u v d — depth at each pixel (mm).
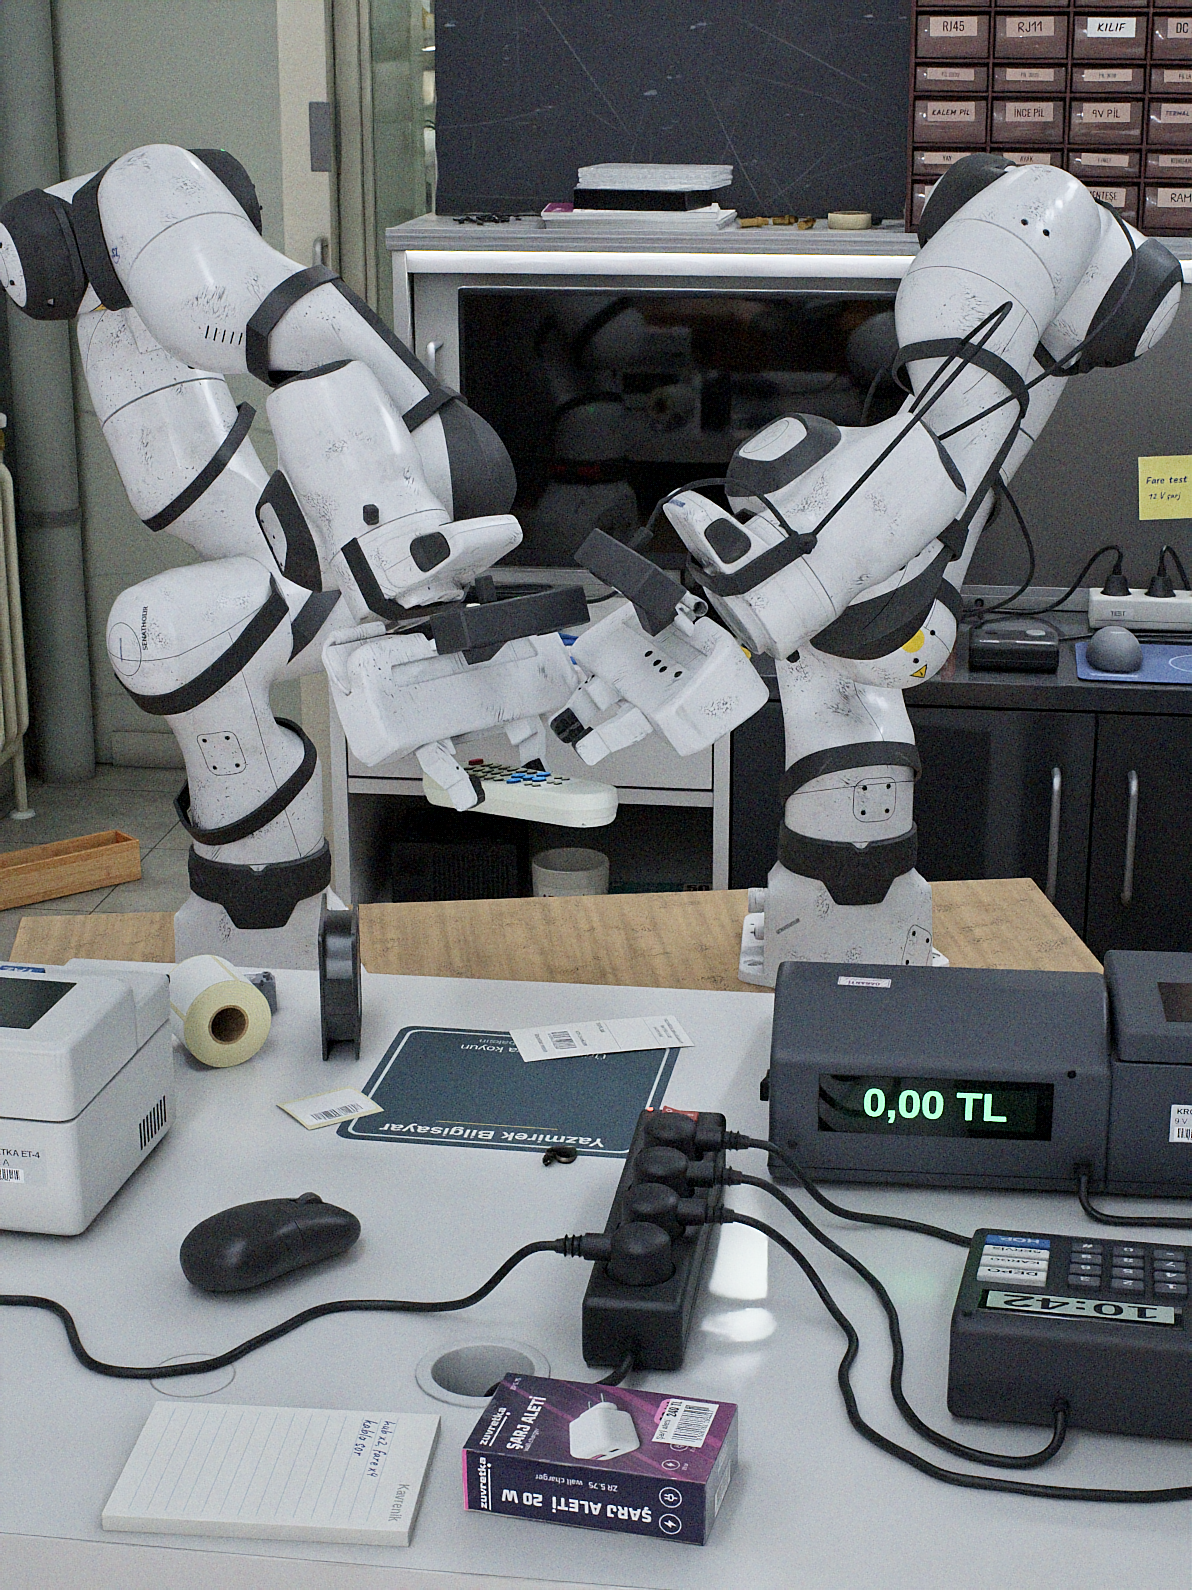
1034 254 1866
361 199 3419
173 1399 1328
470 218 3149
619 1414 1248
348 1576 1188
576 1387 1272
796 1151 1554
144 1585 1206
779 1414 1313
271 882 2111
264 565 2074
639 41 3196
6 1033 1474
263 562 2077
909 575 1796
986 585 3120
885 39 3154
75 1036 1474
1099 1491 1232
